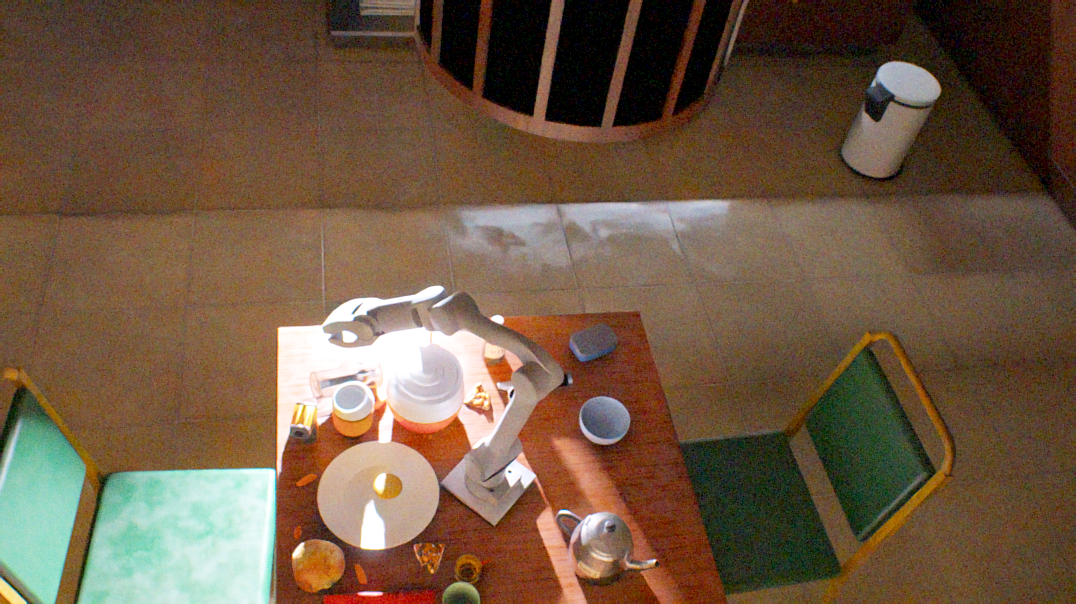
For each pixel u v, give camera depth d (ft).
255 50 13.485
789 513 7.974
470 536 6.453
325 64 13.494
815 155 13.662
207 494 7.375
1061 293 12.457
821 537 7.866
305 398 6.990
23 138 11.725
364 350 7.345
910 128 12.790
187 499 7.326
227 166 11.890
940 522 9.897
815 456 10.227
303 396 6.998
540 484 6.788
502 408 7.168
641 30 3.277
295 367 7.156
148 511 7.220
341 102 12.998
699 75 3.624
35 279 10.352
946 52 15.969
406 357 6.794
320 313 10.579
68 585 8.262
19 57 12.699
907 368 7.127
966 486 10.240
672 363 10.797
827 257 12.297
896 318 11.747
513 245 11.670
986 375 11.331
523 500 6.686
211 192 11.561
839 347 11.304
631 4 3.161
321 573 5.974
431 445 6.875
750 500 8.005
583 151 13.018
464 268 11.312
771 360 11.027
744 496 8.023
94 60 12.868
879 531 7.372
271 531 7.280
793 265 12.113
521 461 6.890
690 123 13.753
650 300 11.384
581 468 6.920
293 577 6.101
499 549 6.420
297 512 6.396
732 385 10.708
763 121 14.025
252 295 10.614
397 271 11.138
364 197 11.862
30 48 12.850
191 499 7.330
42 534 6.322
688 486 6.944
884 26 14.874
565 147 13.021
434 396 6.610
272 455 9.351
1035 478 10.435
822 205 12.960
